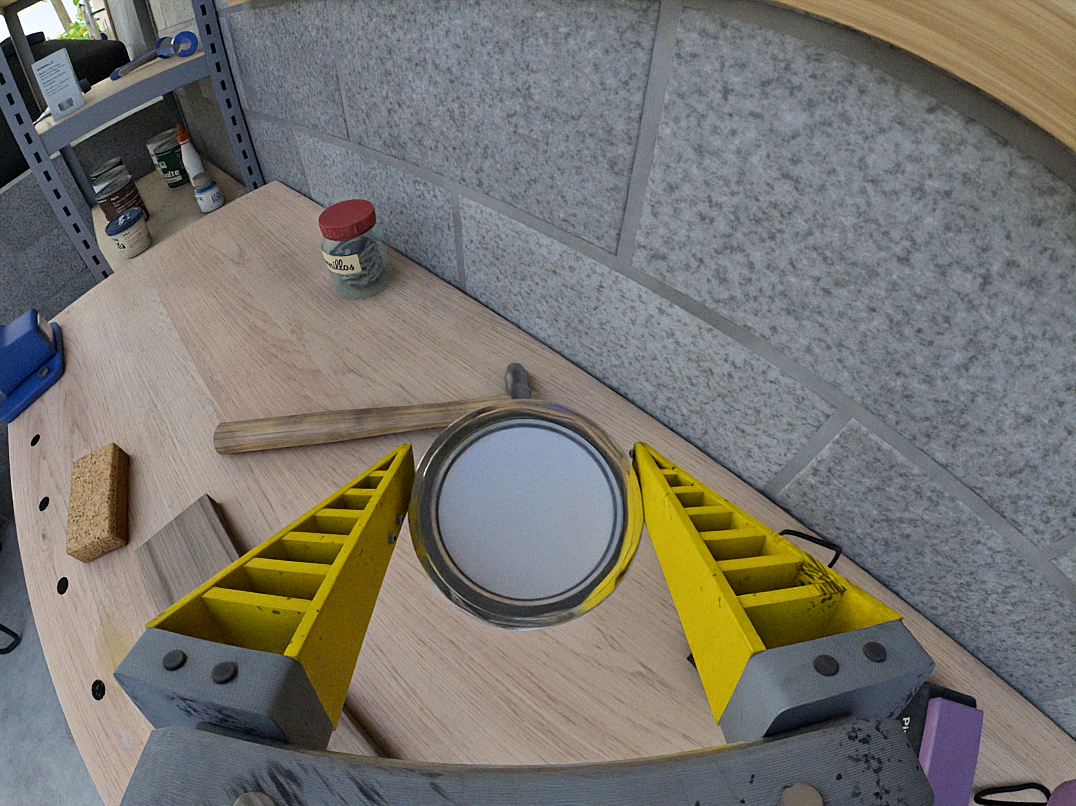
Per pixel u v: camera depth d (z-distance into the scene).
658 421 0.426
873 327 0.224
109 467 0.322
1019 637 0.226
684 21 0.186
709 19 0.177
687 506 0.119
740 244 0.258
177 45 0.616
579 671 0.286
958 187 0.145
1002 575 0.223
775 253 0.244
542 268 0.405
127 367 0.433
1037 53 0.071
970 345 0.181
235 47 0.520
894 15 0.103
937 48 0.100
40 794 0.564
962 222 0.152
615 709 0.270
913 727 0.217
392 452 0.141
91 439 0.370
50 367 0.413
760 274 0.261
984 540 0.226
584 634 0.302
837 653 0.060
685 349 0.347
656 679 0.282
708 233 0.269
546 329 0.460
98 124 0.453
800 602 0.075
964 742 0.189
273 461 0.372
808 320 0.255
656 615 0.310
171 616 0.065
